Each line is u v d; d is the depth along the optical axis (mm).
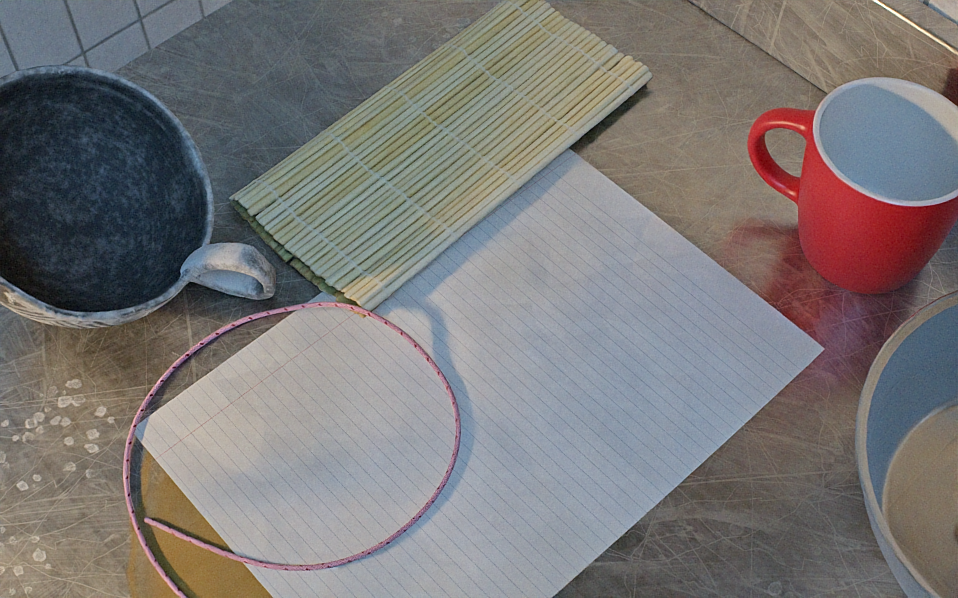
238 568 583
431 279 678
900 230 603
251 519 598
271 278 644
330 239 687
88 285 669
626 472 607
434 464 613
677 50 777
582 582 575
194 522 598
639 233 692
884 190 691
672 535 588
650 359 644
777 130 736
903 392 596
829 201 616
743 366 640
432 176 711
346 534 592
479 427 624
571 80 750
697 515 593
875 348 645
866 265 635
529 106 740
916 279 670
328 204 703
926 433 611
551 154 717
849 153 677
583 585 575
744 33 778
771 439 616
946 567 568
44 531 597
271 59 783
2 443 626
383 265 672
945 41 652
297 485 608
